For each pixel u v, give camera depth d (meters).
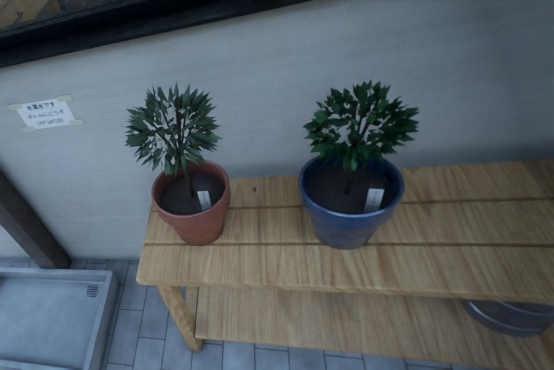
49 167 1.210
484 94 0.751
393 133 0.595
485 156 0.857
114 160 1.121
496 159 0.857
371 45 0.720
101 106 0.973
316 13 0.696
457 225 0.762
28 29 0.917
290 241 0.853
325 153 0.621
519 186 0.777
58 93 0.969
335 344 1.004
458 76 0.734
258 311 1.125
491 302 0.877
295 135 0.917
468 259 0.714
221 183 0.873
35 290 1.582
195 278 0.866
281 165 1.001
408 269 0.734
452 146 0.853
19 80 0.962
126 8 0.823
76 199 1.315
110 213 1.339
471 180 0.816
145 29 0.778
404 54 0.721
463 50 0.697
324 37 0.726
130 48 0.829
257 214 0.929
